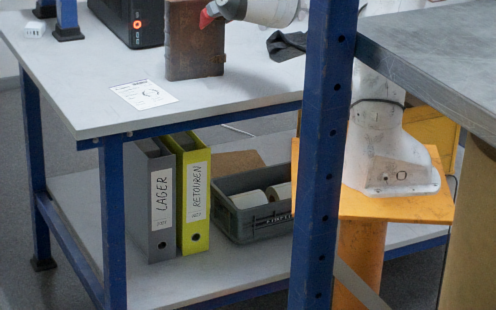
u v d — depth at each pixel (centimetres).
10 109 400.8
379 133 191.1
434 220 186.9
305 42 247.2
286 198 266.6
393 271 303.5
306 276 100.0
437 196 195.3
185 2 214.4
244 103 214.9
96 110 206.9
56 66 228.2
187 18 216.5
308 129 93.4
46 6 257.4
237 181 271.7
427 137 286.1
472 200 91.7
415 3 177.1
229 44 245.7
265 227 260.1
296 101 225.0
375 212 188.6
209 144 378.6
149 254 248.0
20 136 378.7
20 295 284.7
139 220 251.1
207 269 248.6
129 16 235.3
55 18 258.4
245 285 243.7
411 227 271.2
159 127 210.1
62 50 237.6
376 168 193.5
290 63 235.6
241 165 300.1
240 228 256.1
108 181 209.7
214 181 267.6
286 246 259.9
